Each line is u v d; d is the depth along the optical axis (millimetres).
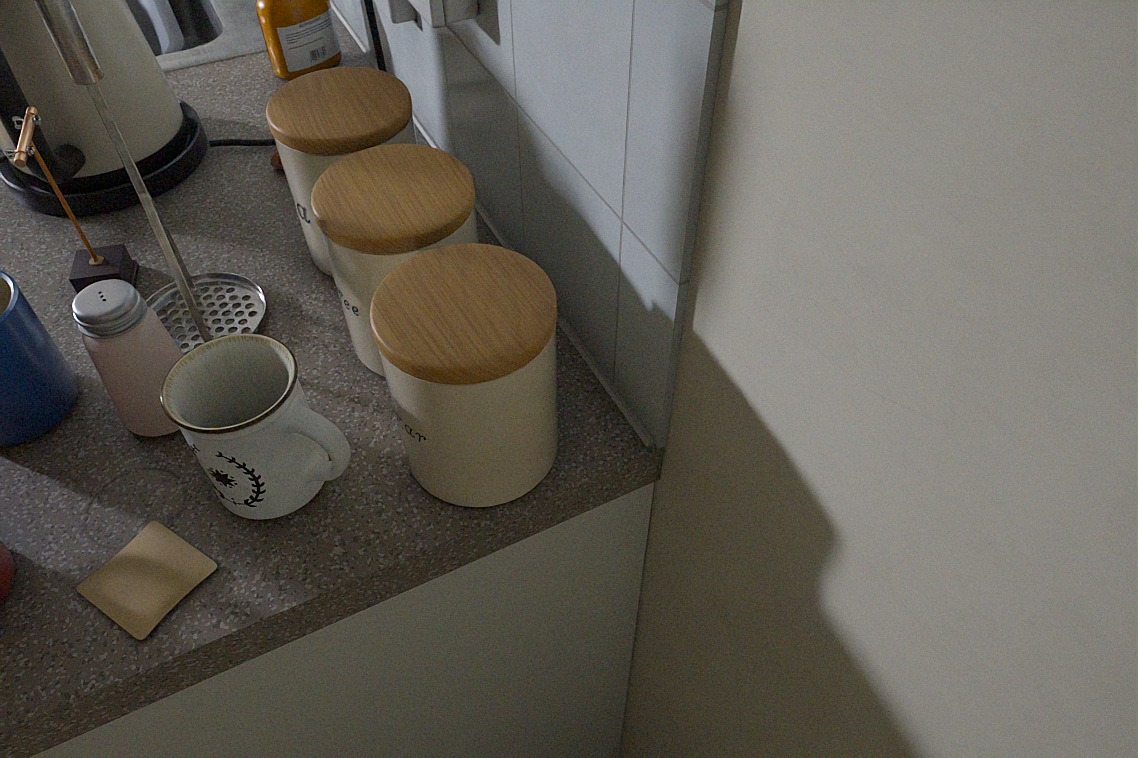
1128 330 230
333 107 599
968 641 341
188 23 1300
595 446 563
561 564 622
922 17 255
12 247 707
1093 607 275
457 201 524
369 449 562
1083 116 220
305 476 512
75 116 686
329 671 569
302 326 642
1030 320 258
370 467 552
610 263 522
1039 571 292
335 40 896
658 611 710
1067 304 244
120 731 500
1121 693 277
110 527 522
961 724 366
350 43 950
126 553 505
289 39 855
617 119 445
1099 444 251
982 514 308
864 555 389
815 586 443
